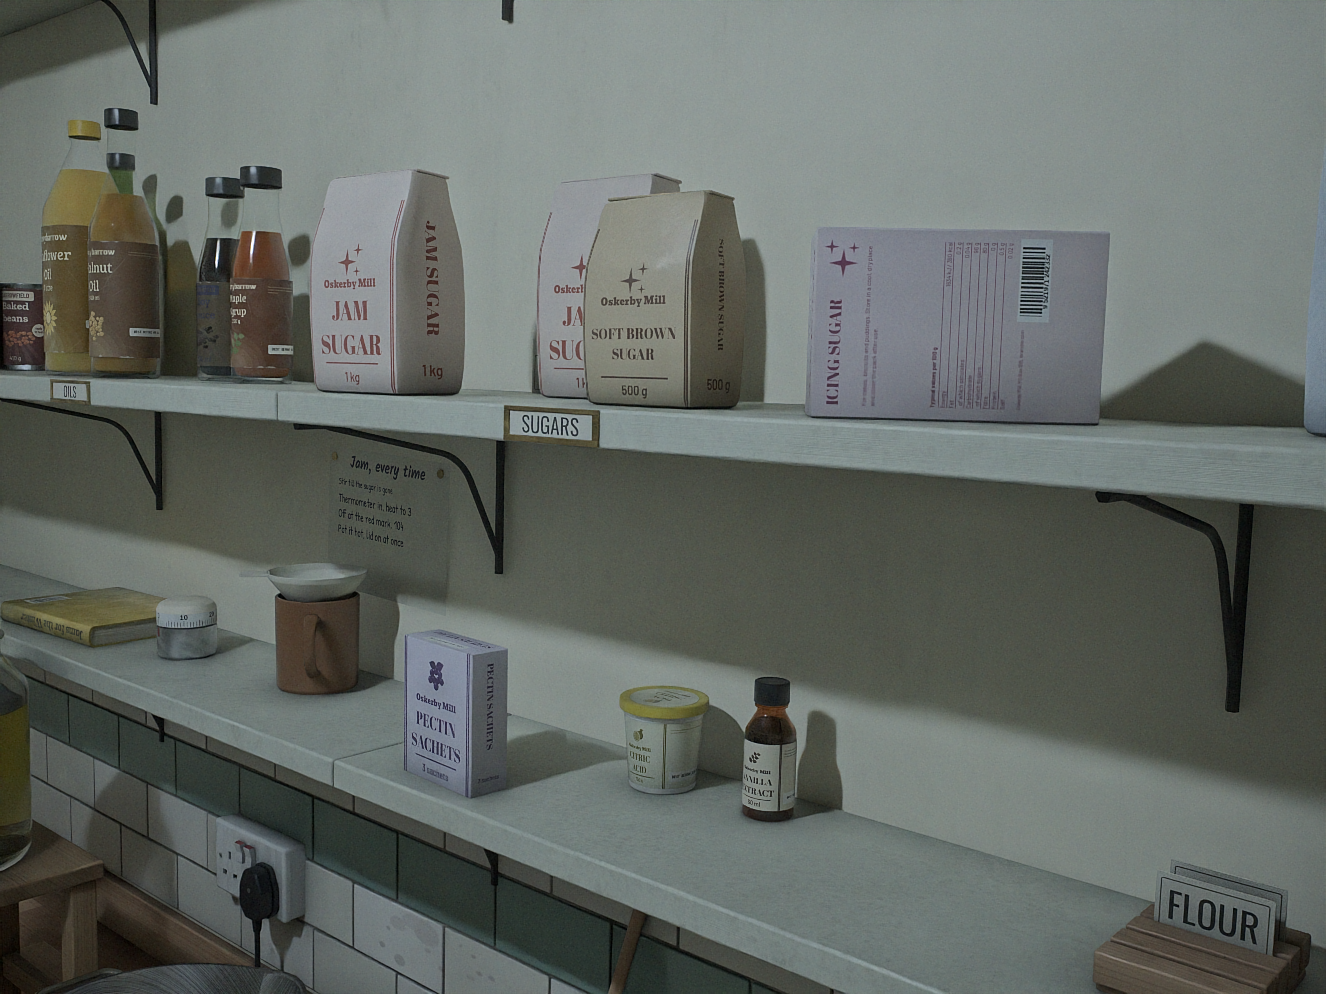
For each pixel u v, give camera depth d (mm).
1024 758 846
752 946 750
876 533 912
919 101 869
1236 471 508
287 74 1365
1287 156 719
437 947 1270
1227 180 741
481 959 1226
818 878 813
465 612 1220
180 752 1596
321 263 933
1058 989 673
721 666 1014
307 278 1362
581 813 920
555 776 1001
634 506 1066
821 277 661
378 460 1296
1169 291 766
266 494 1440
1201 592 764
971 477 585
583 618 1114
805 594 956
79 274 1333
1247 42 729
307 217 1356
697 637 1029
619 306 779
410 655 992
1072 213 803
